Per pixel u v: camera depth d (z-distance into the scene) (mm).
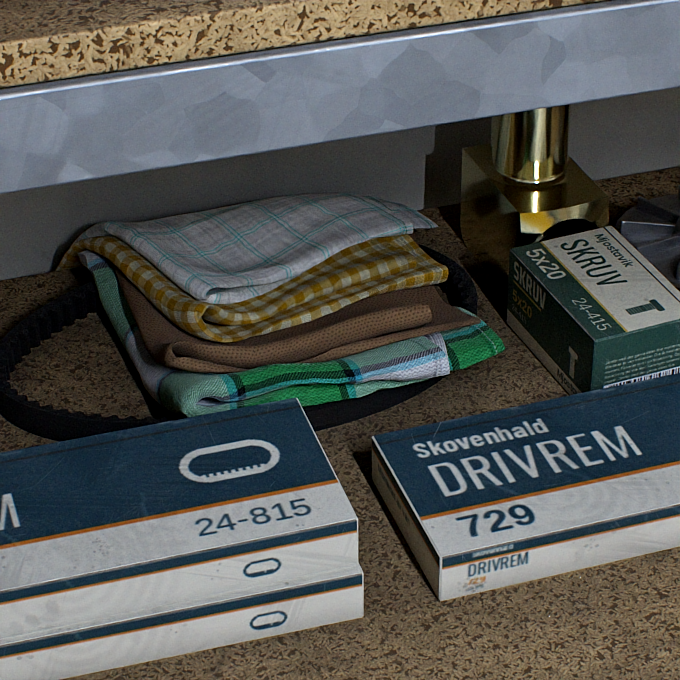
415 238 1168
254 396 1022
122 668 904
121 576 880
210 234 1148
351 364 1030
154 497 917
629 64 690
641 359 1050
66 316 1131
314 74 655
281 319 1089
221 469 934
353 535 908
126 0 644
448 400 1074
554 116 1118
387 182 1249
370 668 903
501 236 1146
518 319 1116
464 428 1006
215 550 888
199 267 1115
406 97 670
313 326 1092
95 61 632
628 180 1270
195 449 947
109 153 648
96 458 942
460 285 1139
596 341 1031
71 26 628
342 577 913
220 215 1162
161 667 904
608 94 694
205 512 908
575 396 1028
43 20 632
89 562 880
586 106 1263
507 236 1138
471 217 1186
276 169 1219
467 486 967
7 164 639
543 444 994
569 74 685
